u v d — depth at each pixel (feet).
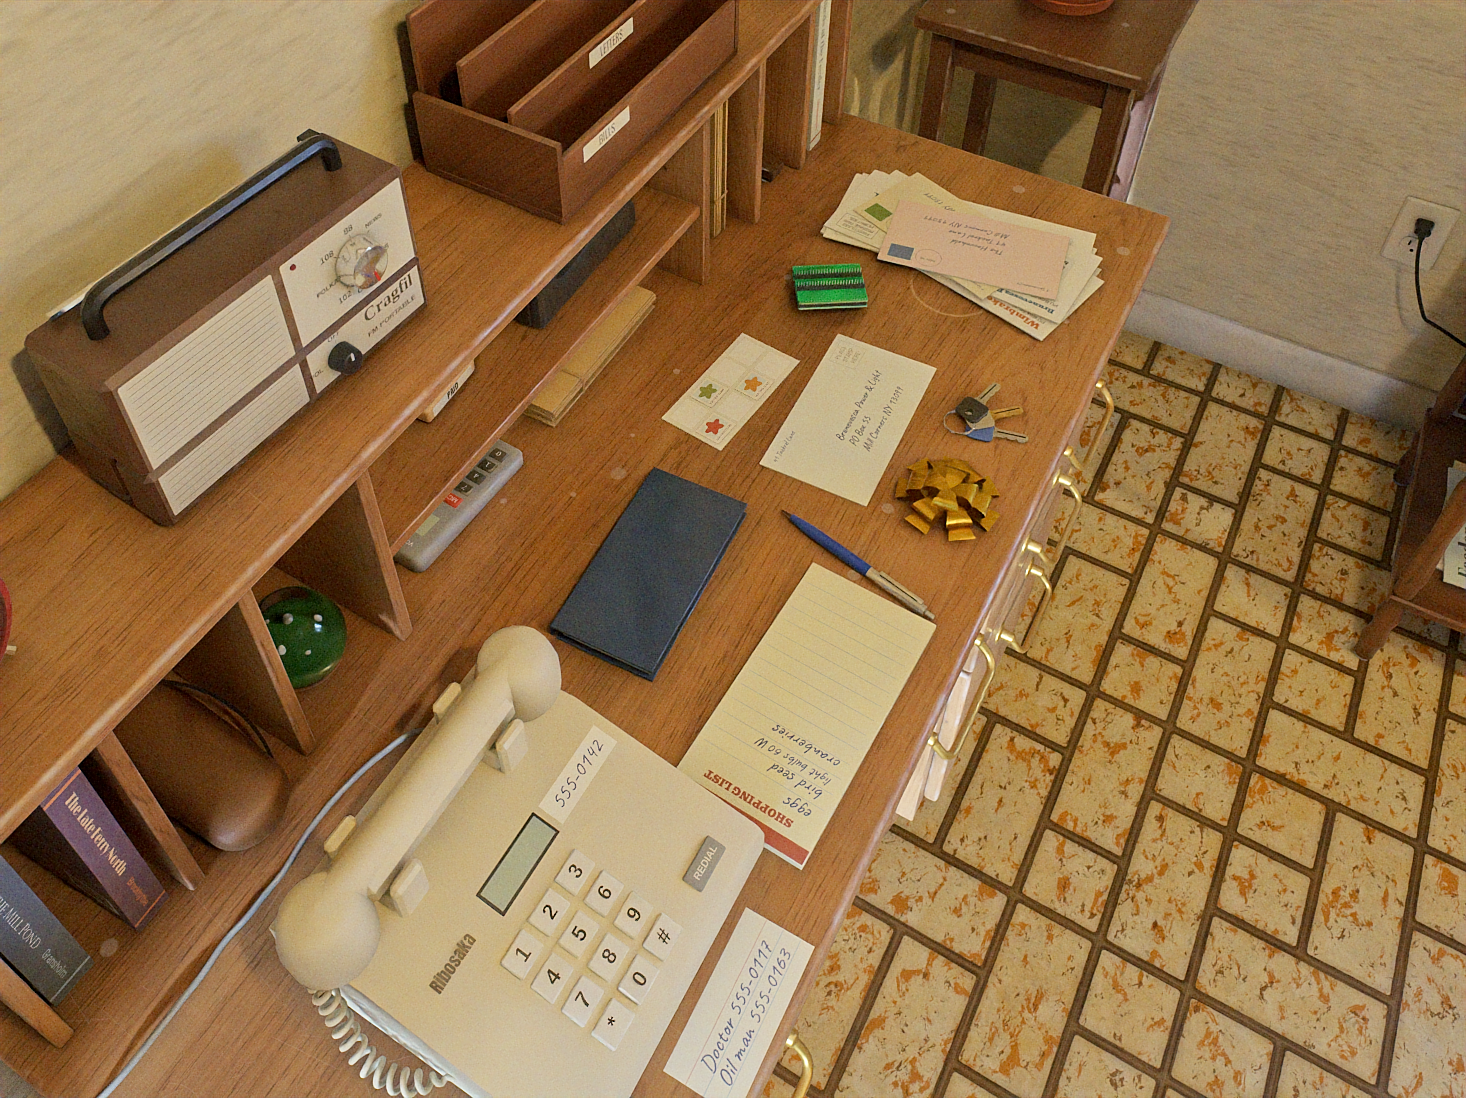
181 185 2.544
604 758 2.568
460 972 2.276
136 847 2.588
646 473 3.330
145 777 2.620
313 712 2.840
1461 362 5.826
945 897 4.931
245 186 2.331
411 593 3.066
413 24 2.867
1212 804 5.192
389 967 2.258
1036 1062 4.513
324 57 2.780
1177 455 6.533
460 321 2.751
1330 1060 4.511
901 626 2.967
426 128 3.032
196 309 2.219
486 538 3.183
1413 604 5.314
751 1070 2.315
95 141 2.325
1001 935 4.827
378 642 2.969
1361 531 6.177
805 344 3.673
